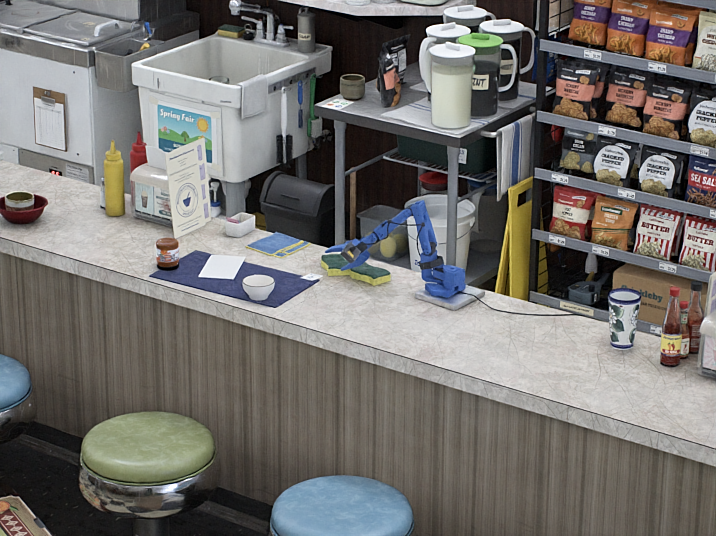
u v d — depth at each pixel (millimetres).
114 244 6253
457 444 5697
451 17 7417
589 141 7075
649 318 7040
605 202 7072
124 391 6394
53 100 8132
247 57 8137
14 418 6113
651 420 5197
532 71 7660
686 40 6671
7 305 6580
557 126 7174
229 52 8183
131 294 6245
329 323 5729
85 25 8230
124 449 5756
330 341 5669
